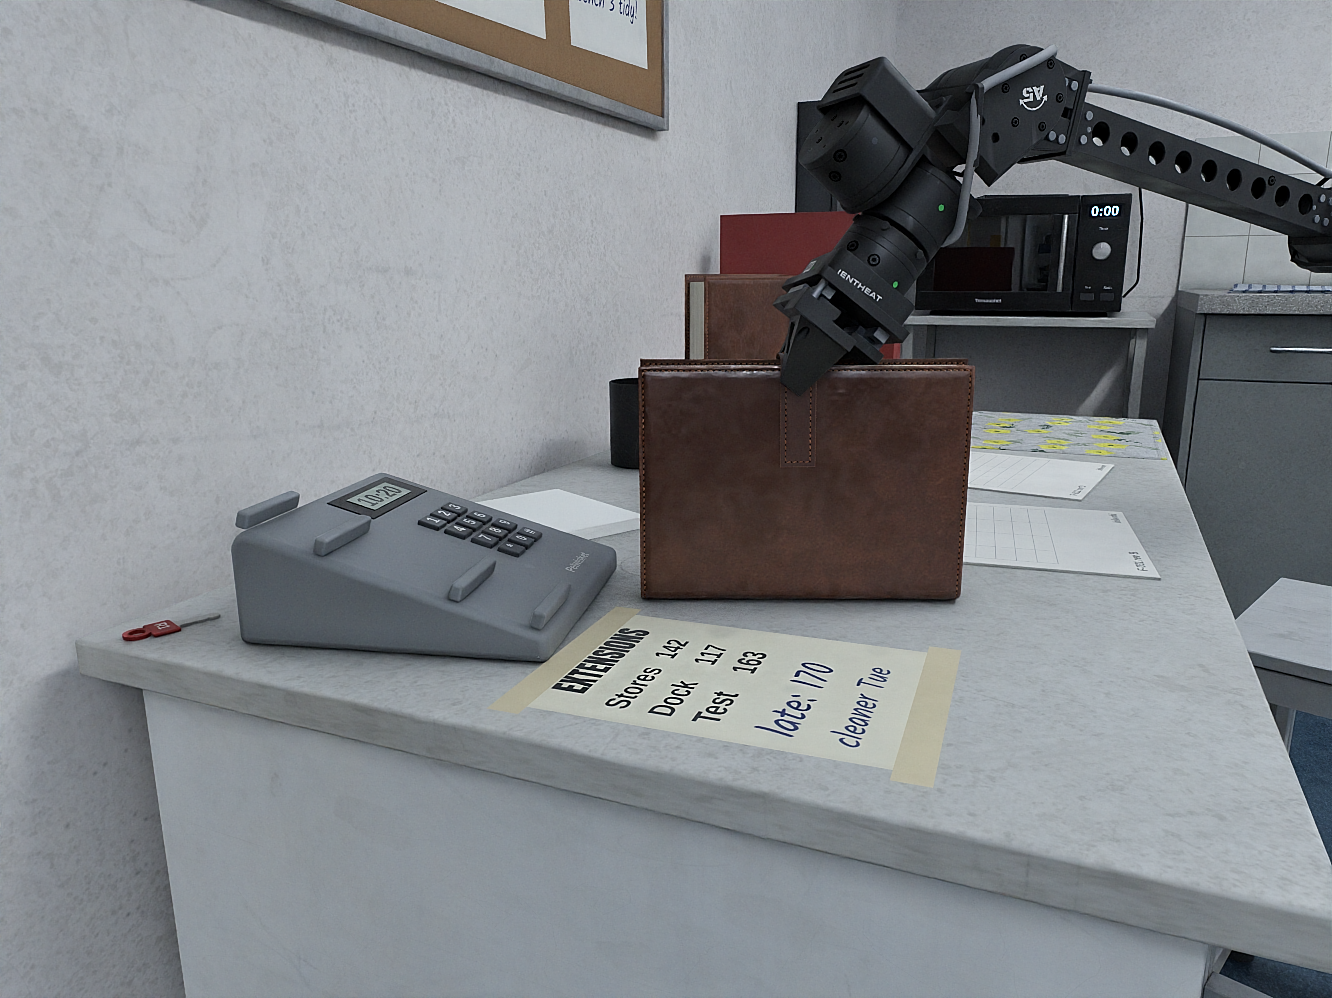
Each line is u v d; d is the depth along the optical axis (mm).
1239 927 353
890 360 653
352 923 583
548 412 1157
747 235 1511
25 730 604
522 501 922
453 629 564
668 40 1329
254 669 556
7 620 588
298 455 794
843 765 444
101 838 659
